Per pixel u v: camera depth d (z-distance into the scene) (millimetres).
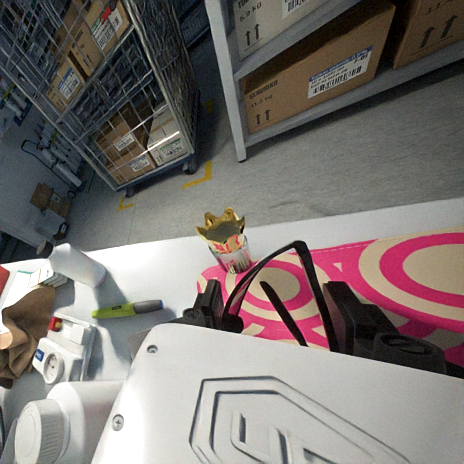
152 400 63
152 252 285
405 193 638
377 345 65
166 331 90
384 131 736
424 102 692
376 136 747
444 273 112
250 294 175
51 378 274
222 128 1337
